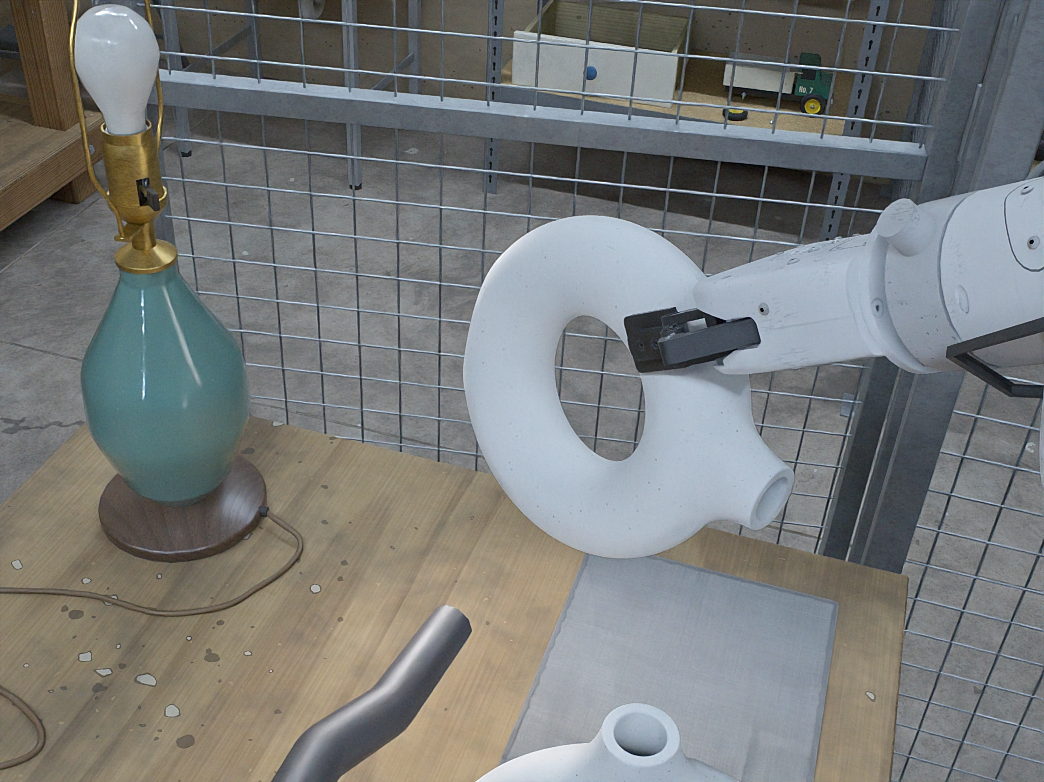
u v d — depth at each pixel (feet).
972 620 6.723
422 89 11.915
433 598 3.262
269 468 3.661
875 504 4.792
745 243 10.039
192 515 3.364
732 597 3.310
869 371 4.658
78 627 3.126
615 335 8.852
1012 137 3.315
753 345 1.906
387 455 3.734
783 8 10.423
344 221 10.039
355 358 8.475
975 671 6.427
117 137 2.771
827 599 3.320
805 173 11.144
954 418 8.220
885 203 10.731
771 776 2.850
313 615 3.194
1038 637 6.642
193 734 2.876
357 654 3.095
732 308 1.893
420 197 10.437
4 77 12.090
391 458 3.724
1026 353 1.595
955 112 3.999
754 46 10.680
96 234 9.690
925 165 4.126
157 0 11.354
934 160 4.104
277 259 9.503
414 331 8.778
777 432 8.010
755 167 11.199
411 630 3.168
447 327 8.839
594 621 3.217
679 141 4.191
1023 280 1.522
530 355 2.504
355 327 8.786
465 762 2.847
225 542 3.346
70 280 9.125
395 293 9.179
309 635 3.138
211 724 2.901
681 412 2.184
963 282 1.594
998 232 1.556
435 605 3.242
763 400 8.289
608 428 7.964
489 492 3.617
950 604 6.814
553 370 2.587
